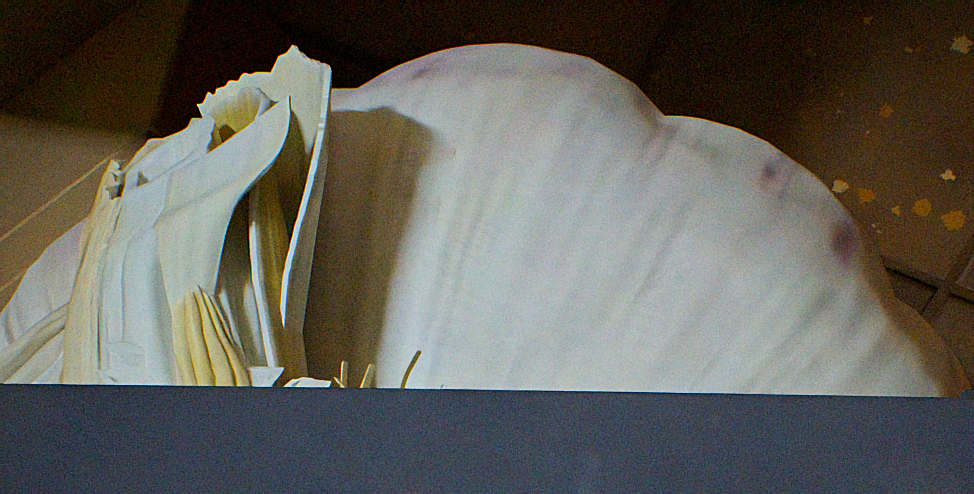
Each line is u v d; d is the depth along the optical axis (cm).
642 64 130.0
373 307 12.3
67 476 6.9
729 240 12.6
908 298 138.1
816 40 128.6
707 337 12.3
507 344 12.2
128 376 11.3
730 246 12.5
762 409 7.4
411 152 12.5
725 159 13.4
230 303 11.4
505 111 12.7
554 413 7.3
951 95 130.4
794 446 7.2
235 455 7.0
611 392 7.5
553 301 12.2
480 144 12.5
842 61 129.3
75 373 11.7
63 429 7.1
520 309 12.2
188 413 7.3
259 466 7.0
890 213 134.8
